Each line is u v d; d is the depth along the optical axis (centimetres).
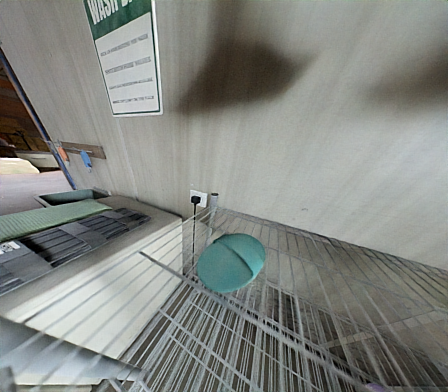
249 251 17.7
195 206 46.7
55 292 22.4
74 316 27.4
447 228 22.2
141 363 51.0
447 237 22.7
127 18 30.3
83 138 66.6
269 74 23.9
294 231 33.1
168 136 40.9
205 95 30.5
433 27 15.5
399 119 19.5
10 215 38.0
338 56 19.5
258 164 32.0
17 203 162.0
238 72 25.8
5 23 53.6
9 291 20.9
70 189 230.0
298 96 23.4
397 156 21.2
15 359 9.8
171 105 35.7
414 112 18.6
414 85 17.7
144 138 46.2
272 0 20.0
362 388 9.3
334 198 27.8
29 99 75.3
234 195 39.4
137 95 38.7
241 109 28.4
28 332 10.4
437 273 23.8
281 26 20.7
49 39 46.0
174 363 51.9
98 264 27.6
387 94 19.0
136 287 42.9
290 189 31.2
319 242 33.7
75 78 48.9
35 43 50.5
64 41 43.2
